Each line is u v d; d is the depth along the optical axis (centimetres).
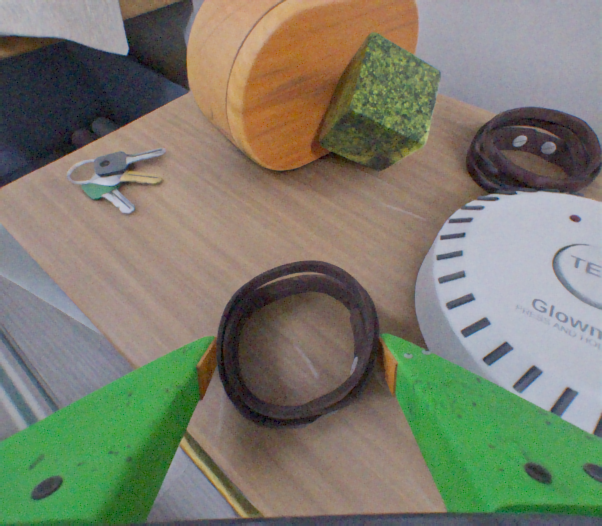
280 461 13.0
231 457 13.1
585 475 6.5
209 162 23.6
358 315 14.9
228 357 13.1
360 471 12.8
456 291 13.2
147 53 61.1
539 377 11.0
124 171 22.4
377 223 20.2
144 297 17.3
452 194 21.6
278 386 14.7
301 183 22.3
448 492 7.6
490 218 14.7
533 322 11.8
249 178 22.6
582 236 13.9
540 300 12.2
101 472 6.6
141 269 18.3
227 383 12.8
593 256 13.1
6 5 23.8
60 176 22.9
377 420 13.8
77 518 5.7
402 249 19.0
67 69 69.2
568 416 10.7
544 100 26.3
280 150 20.3
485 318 12.0
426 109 16.7
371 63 15.8
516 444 7.2
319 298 17.2
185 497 72.7
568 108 25.6
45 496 6.1
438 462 8.1
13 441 7.5
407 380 10.4
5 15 23.6
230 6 16.1
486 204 15.6
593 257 13.0
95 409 8.6
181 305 17.0
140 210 21.0
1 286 104.4
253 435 13.5
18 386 86.3
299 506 12.2
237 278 18.0
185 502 72.2
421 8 27.5
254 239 19.5
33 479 6.4
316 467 12.9
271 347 15.7
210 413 14.0
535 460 6.8
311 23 15.7
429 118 16.8
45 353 91.7
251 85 16.0
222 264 18.5
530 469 6.5
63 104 71.8
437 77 17.1
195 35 17.5
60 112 72.1
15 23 23.8
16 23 23.9
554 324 11.7
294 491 12.4
